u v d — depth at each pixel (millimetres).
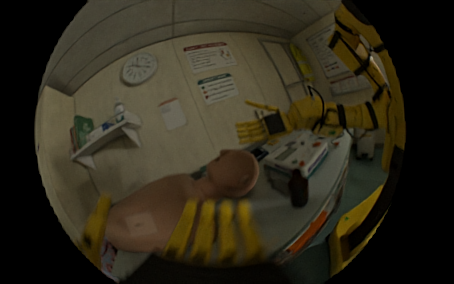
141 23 419
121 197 575
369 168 434
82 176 375
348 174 695
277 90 1053
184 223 82
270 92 1019
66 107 296
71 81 286
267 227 231
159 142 715
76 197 206
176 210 235
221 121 854
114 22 249
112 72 587
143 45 651
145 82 691
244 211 102
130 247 143
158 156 707
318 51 975
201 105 814
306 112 258
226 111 870
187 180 408
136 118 616
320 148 351
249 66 965
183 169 754
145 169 670
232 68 907
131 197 285
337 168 264
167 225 207
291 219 215
